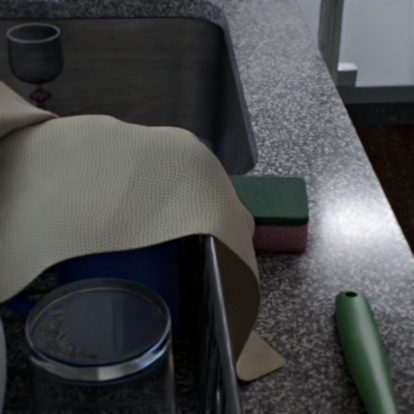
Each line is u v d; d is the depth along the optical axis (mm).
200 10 1227
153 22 1238
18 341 615
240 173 987
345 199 777
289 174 814
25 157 578
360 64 1492
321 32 1371
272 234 698
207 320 513
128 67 1264
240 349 548
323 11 1352
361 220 749
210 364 482
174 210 516
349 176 812
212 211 515
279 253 706
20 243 542
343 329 604
